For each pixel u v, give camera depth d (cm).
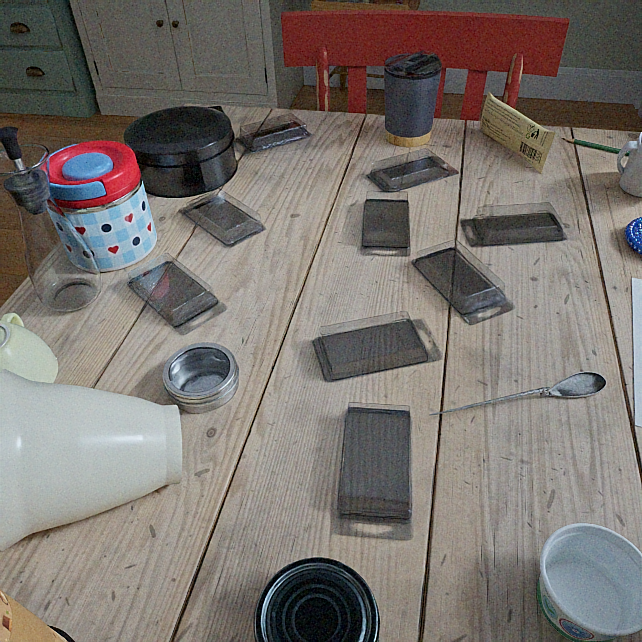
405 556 44.2
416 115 87.7
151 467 44.5
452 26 94.3
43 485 40.2
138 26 252.9
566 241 72.4
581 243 72.0
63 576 44.0
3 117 287.8
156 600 42.5
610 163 86.0
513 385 56.0
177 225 78.0
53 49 263.3
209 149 80.3
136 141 80.6
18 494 39.5
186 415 54.8
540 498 47.3
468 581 42.7
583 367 57.3
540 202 79.0
